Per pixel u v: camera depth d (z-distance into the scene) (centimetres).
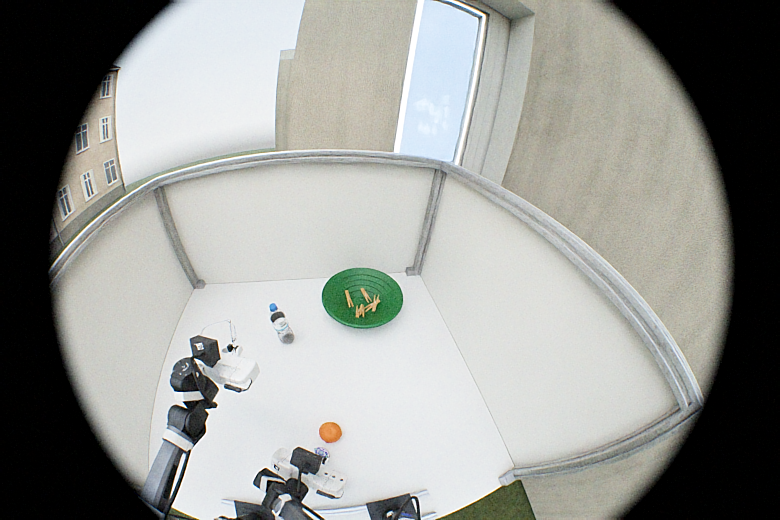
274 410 48.4
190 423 15.7
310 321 80.2
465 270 73.9
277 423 45.2
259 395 50.8
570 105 49.9
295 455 29.2
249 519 13.0
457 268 79.1
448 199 81.2
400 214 91.7
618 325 21.5
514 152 93.4
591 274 26.1
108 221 18.7
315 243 89.2
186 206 56.7
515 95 77.3
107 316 18.1
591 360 26.3
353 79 59.6
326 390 58.6
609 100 30.4
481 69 76.7
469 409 57.6
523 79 67.2
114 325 20.7
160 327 46.4
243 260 82.6
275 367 60.8
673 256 21.4
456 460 42.6
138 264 36.9
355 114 69.9
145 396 25.2
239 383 29.7
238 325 70.0
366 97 66.0
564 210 69.8
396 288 92.5
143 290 39.1
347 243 94.0
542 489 47.1
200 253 71.8
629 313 17.8
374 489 34.1
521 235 47.5
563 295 35.5
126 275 29.9
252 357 61.1
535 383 40.5
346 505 28.6
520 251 48.3
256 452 35.0
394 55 55.1
